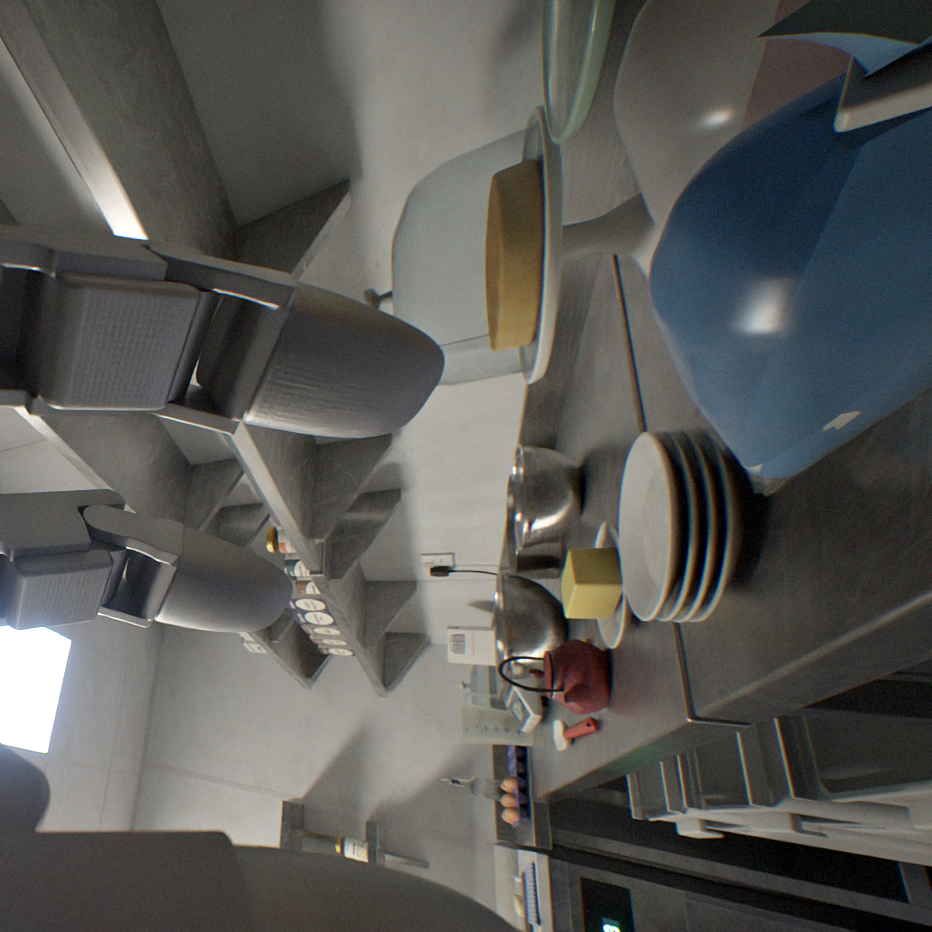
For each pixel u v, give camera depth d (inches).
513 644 40.41
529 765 63.31
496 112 25.04
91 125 19.33
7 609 4.79
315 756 101.94
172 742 120.34
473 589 72.96
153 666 129.07
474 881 82.17
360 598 72.79
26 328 3.55
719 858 69.24
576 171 25.72
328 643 88.98
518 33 22.46
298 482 44.49
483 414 42.82
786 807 31.84
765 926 51.24
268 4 23.37
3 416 59.28
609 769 32.38
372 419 3.61
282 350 3.37
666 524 17.10
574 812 78.61
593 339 30.94
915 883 47.14
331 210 28.88
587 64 13.17
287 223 30.53
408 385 3.45
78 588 4.64
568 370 36.18
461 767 88.33
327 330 3.29
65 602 4.72
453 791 87.77
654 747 24.66
